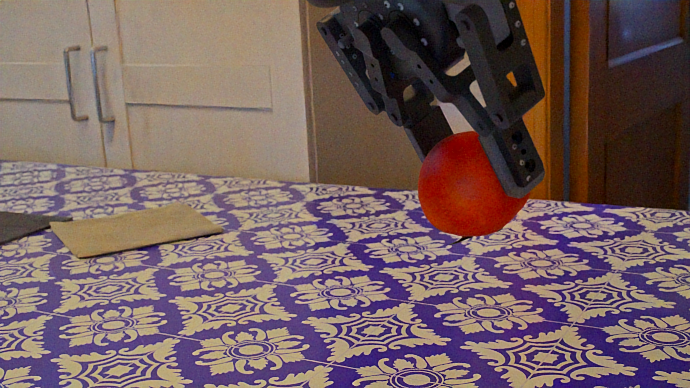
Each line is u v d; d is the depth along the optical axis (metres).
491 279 0.961
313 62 1.504
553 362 0.757
